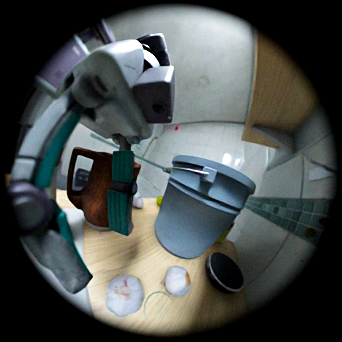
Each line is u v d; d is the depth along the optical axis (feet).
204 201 0.341
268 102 0.213
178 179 0.475
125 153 0.185
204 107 3.306
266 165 0.654
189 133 4.889
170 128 6.456
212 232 0.326
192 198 0.382
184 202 0.406
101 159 0.296
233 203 0.302
